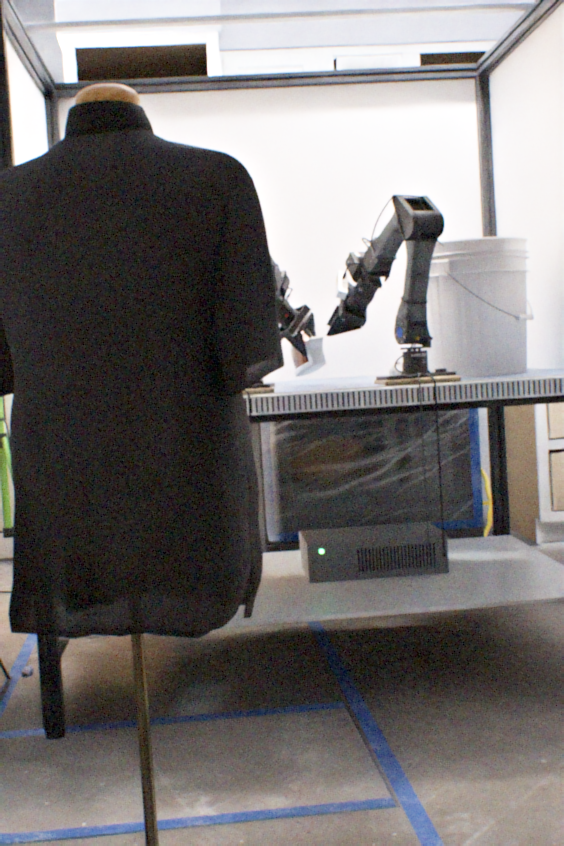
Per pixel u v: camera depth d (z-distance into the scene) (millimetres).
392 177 3751
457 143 3759
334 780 2360
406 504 4003
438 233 2735
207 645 3534
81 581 1581
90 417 1547
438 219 2726
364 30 4946
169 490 1538
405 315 2796
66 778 2467
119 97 1601
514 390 2718
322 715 2787
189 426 1542
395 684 3005
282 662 3287
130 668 3323
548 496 4855
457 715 2724
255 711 2850
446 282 3028
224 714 2841
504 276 3013
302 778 2382
